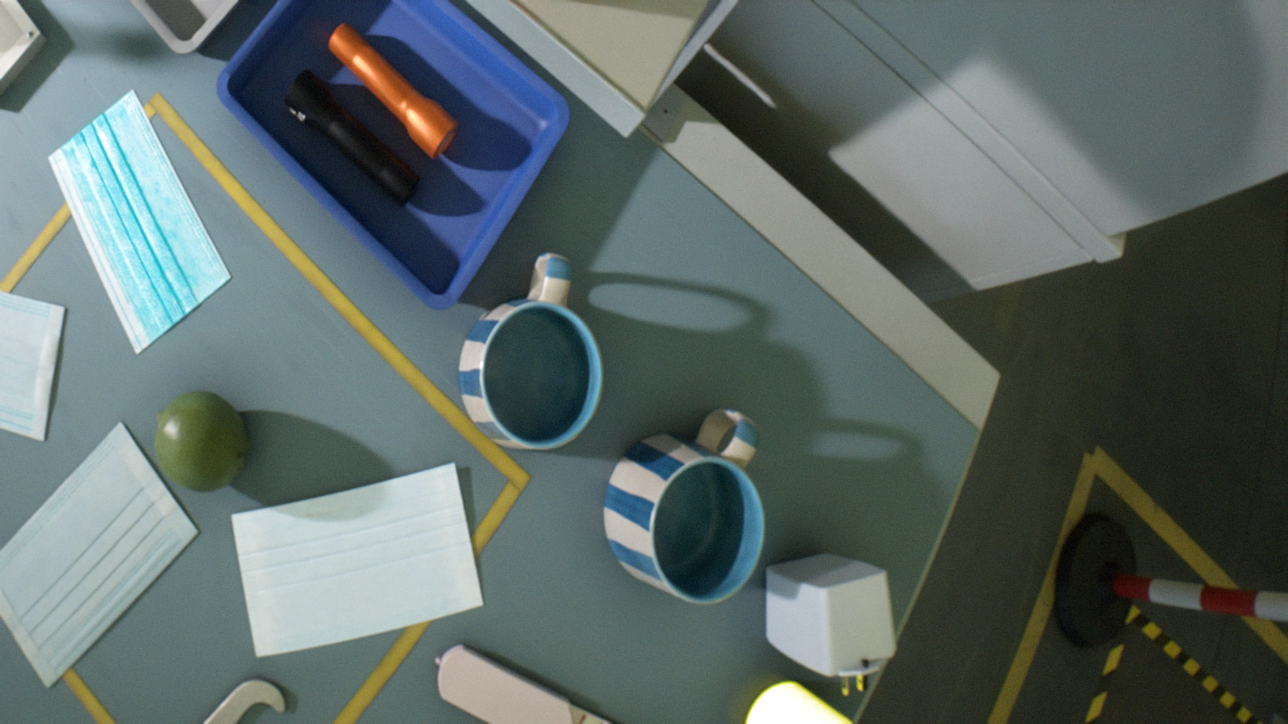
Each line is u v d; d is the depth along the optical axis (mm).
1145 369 1057
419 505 455
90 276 527
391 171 529
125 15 620
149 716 395
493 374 489
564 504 454
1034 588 923
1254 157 259
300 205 549
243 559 441
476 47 572
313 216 546
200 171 562
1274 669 694
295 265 530
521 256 529
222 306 518
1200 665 762
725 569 386
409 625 424
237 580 438
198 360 502
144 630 421
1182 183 312
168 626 423
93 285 525
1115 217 372
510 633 419
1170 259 1145
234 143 571
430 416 484
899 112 502
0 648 409
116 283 524
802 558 423
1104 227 385
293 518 452
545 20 225
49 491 460
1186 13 266
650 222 535
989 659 884
